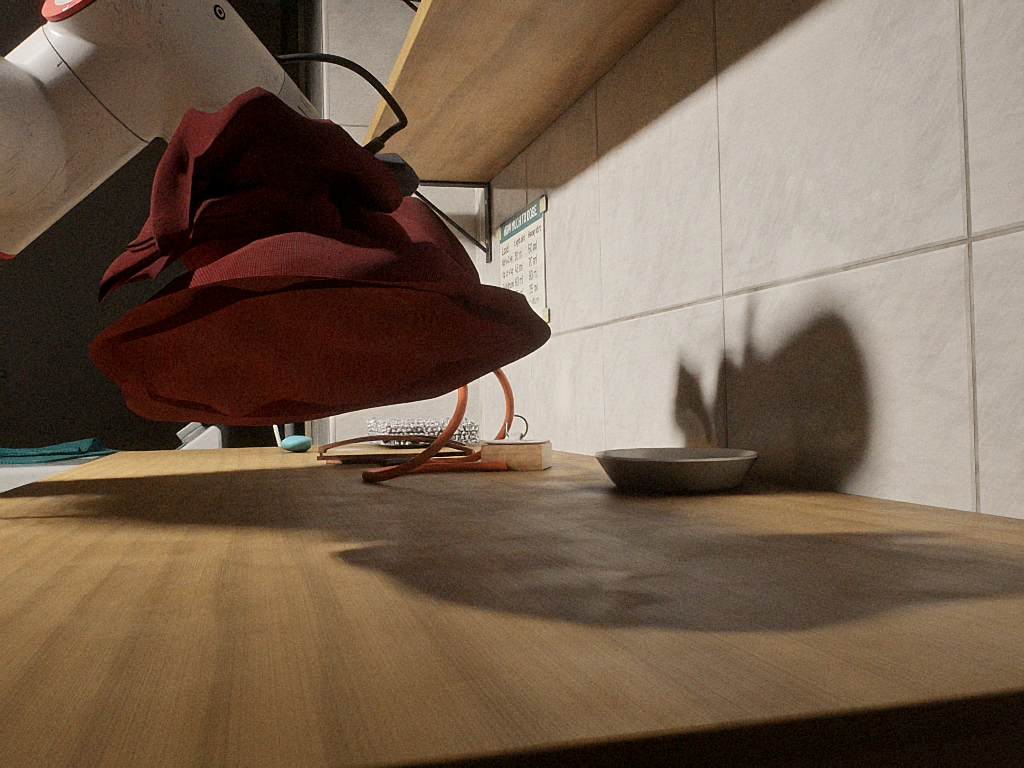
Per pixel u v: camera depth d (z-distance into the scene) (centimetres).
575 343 102.8
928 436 49.2
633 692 19.0
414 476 75.5
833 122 56.7
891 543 36.8
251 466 92.3
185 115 29.7
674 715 17.6
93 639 24.3
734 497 54.7
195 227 28.3
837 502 50.9
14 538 43.9
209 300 27.2
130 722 17.8
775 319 63.5
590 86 96.0
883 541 37.3
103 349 29.7
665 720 17.3
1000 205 44.1
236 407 38.3
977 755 18.3
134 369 31.6
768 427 64.6
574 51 86.1
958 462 47.1
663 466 56.3
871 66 53.1
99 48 50.2
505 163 126.6
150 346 32.0
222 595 29.7
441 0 74.4
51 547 40.8
